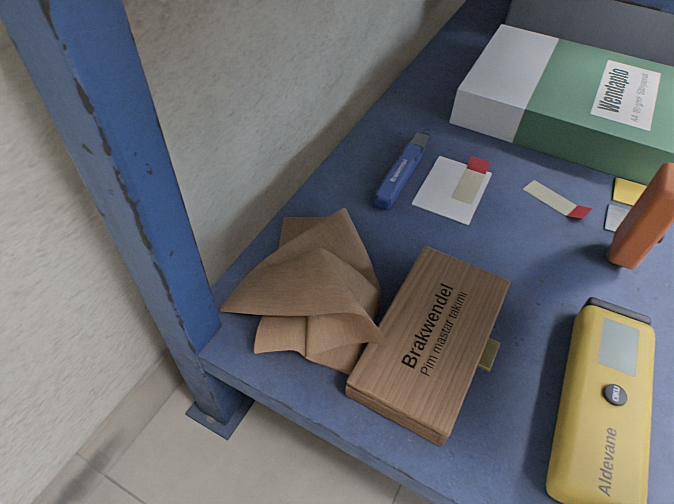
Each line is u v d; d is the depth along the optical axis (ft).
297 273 1.407
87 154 0.881
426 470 1.253
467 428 1.325
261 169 1.932
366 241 1.743
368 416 1.339
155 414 1.917
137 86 0.840
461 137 2.142
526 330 1.526
